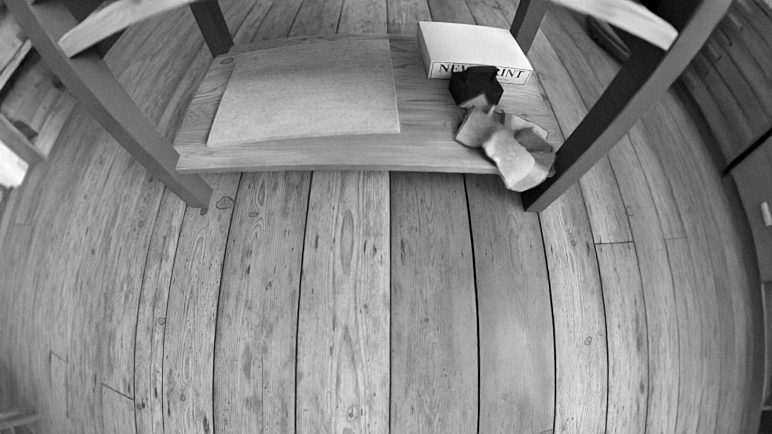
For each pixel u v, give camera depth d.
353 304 0.518
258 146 0.478
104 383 0.403
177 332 0.479
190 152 0.476
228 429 0.407
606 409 0.406
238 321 0.498
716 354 0.399
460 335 0.495
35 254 0.514
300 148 0.475
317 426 0.423
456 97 0.507
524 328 0.496
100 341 0.445
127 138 0.337
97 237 0.554
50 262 0.511
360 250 0.560
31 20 0.098
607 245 0.563
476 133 0.478
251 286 0.527
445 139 0.485
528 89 0.550
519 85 0.553
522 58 0.522
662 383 0.406
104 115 0.280
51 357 0.392
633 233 0.574
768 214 0.368
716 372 0.373
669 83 0.213
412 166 0.466
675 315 0.476
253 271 0.539
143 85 0.796
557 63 0.834
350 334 0.496
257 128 0.479
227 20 0.938
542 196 0.522
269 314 0.507
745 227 0.522
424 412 0.437
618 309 0.499
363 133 0.484
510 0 1.030
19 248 0.515
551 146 0.471
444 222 0.585
